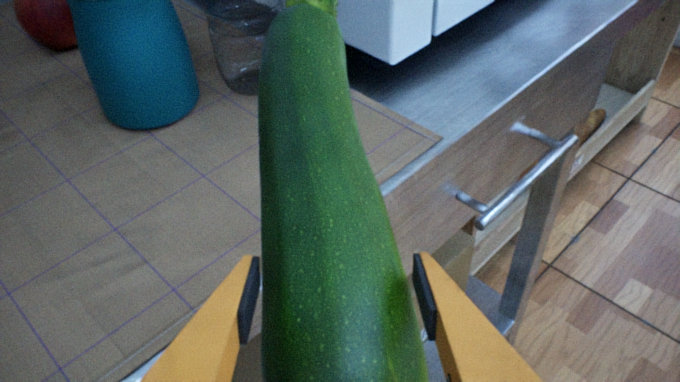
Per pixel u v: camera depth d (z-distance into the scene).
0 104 0.485
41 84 0.506
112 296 0.332
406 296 0.171
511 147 0.574
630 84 1.800
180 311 0.322
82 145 0.438
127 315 0.322
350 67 0.505
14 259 0.357
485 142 0.468
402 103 0.462
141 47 0.400
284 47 0.213
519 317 1.120
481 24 0.551
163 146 0.433
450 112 0.450
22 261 0.355
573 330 1.314
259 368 0.843
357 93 0.473
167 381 0.119
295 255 0.171
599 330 1.311
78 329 0.317
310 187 0.181
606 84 1.856
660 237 1.503
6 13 0.614
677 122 1.851
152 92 0.423
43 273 0.347
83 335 0.314
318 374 0.150
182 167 0.414
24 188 0.405
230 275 0.162
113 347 0.307
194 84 0.456
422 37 0.479
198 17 0.586
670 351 1.265
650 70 1.731
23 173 0.417
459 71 0.492
